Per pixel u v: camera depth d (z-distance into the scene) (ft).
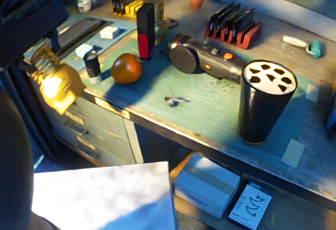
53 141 3.665
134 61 1.593
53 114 2.923
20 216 0.262
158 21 1.889
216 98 1.783
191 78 1.865
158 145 3.131
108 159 3.146
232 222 3.336
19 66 0.877
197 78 1.876
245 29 2.180
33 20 0.874
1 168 0.216
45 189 1.251
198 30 2.315
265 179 1.581
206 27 2.167
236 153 1.547
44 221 0.696
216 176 3.262
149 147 2.891
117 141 2.583
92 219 1.239
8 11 0.707
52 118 3.066
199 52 1.747
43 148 3.626
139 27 1.623
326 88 2.089
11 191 0.236
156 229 1.298
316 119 1.848
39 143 3.476
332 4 2.387
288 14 2.694
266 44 2.349
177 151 3.868
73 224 1.189
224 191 3.161
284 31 2.607
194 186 3.126
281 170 1.534
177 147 3.878
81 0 2.206
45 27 0.970
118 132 2.411
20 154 0.271
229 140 1.592
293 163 1.578
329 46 2.622
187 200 3.407
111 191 1.363
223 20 2.111
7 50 0.734
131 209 1.331
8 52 0.744
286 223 3.509
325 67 2.315
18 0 0.695
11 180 0.238
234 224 3.366
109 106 1.652
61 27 2.126
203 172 3.260
